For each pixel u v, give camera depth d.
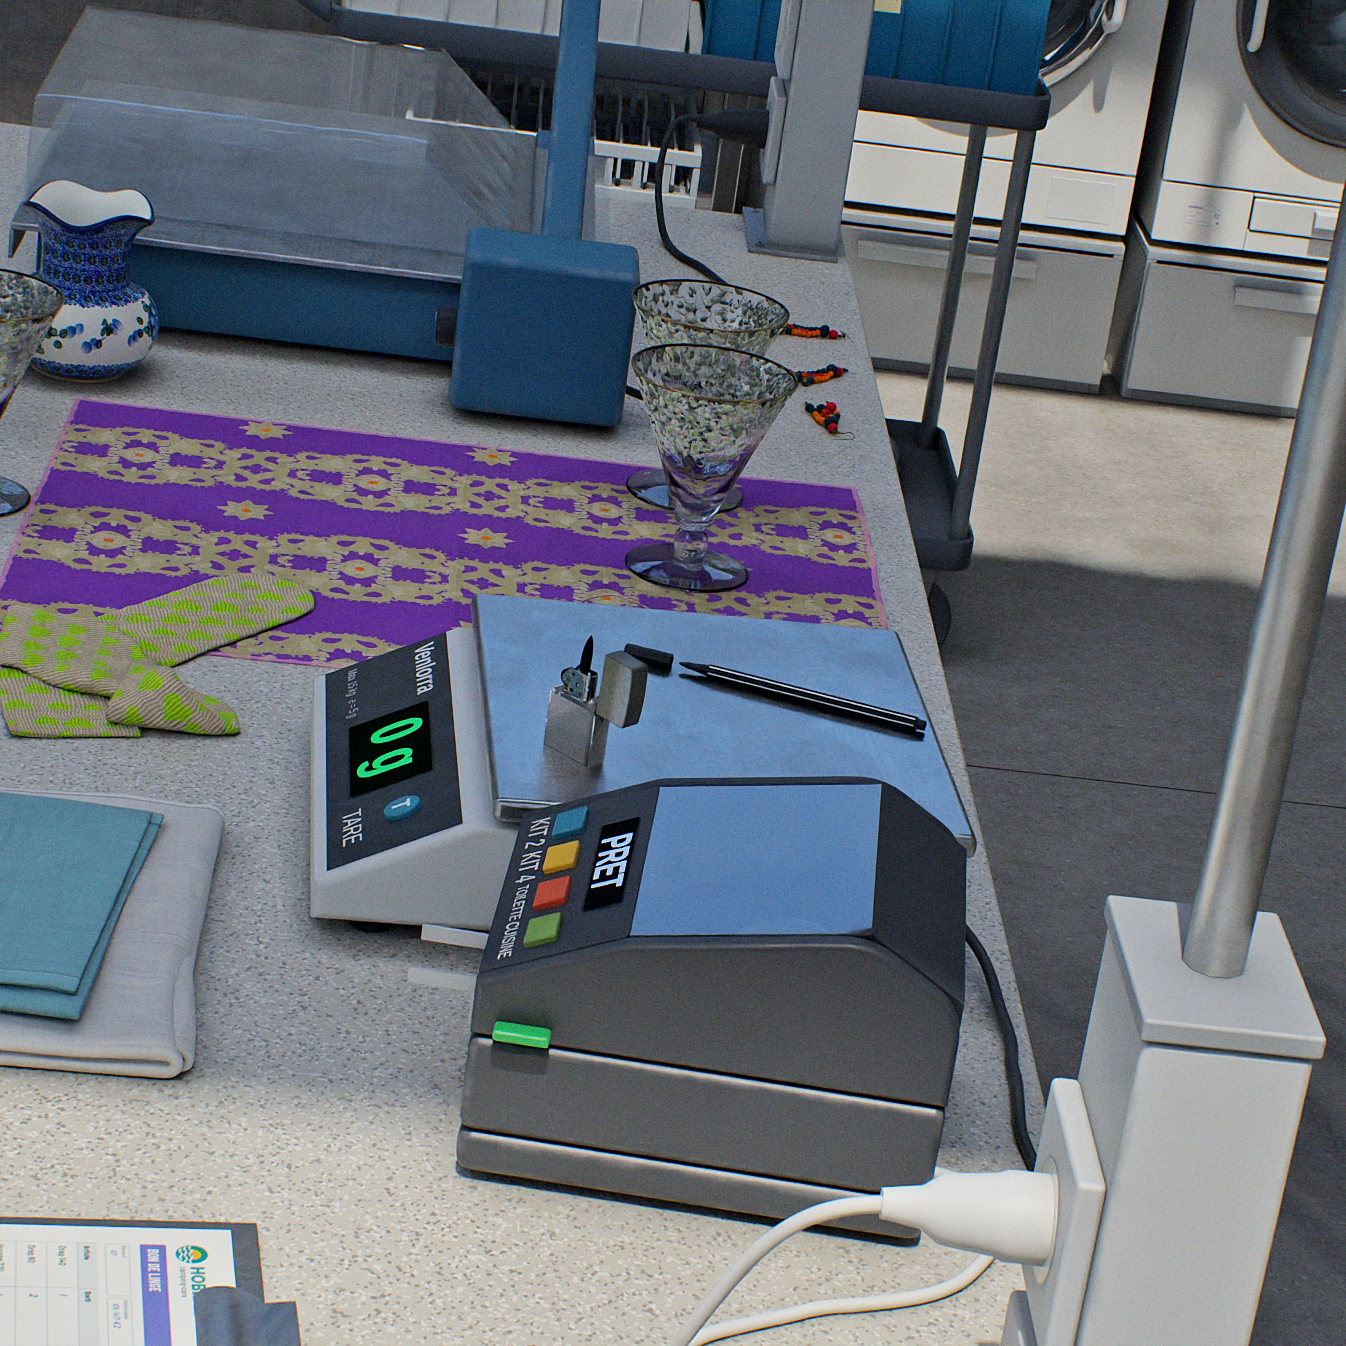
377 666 2.205
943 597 4.834
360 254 2.883
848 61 3.302
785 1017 1.722
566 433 2.814
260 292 2.885
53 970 1.843
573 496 2.683
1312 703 4.939
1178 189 5.973
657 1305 1.695
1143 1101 1.346
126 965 1.886
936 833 1.874
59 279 2.742
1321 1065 3.961
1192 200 5.981
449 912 1.985
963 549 4.764
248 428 2.723
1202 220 5.994
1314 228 6.001
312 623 2.393
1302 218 5.994
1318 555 1.304
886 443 2.897
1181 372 6.066
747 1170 1.757
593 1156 1.761
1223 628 5.158
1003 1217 1.406
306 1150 1.780
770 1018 1.723
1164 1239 1.370
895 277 5.987
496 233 2.815
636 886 1.775
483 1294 1.684
